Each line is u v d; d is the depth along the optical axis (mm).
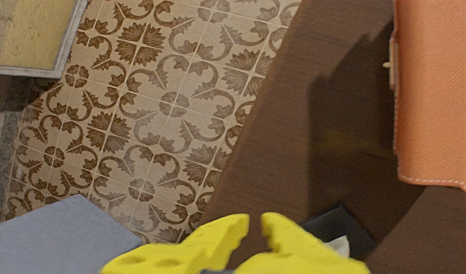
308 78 255
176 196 1340
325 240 269
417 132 179
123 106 1296
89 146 1373
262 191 285
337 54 246
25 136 1436
